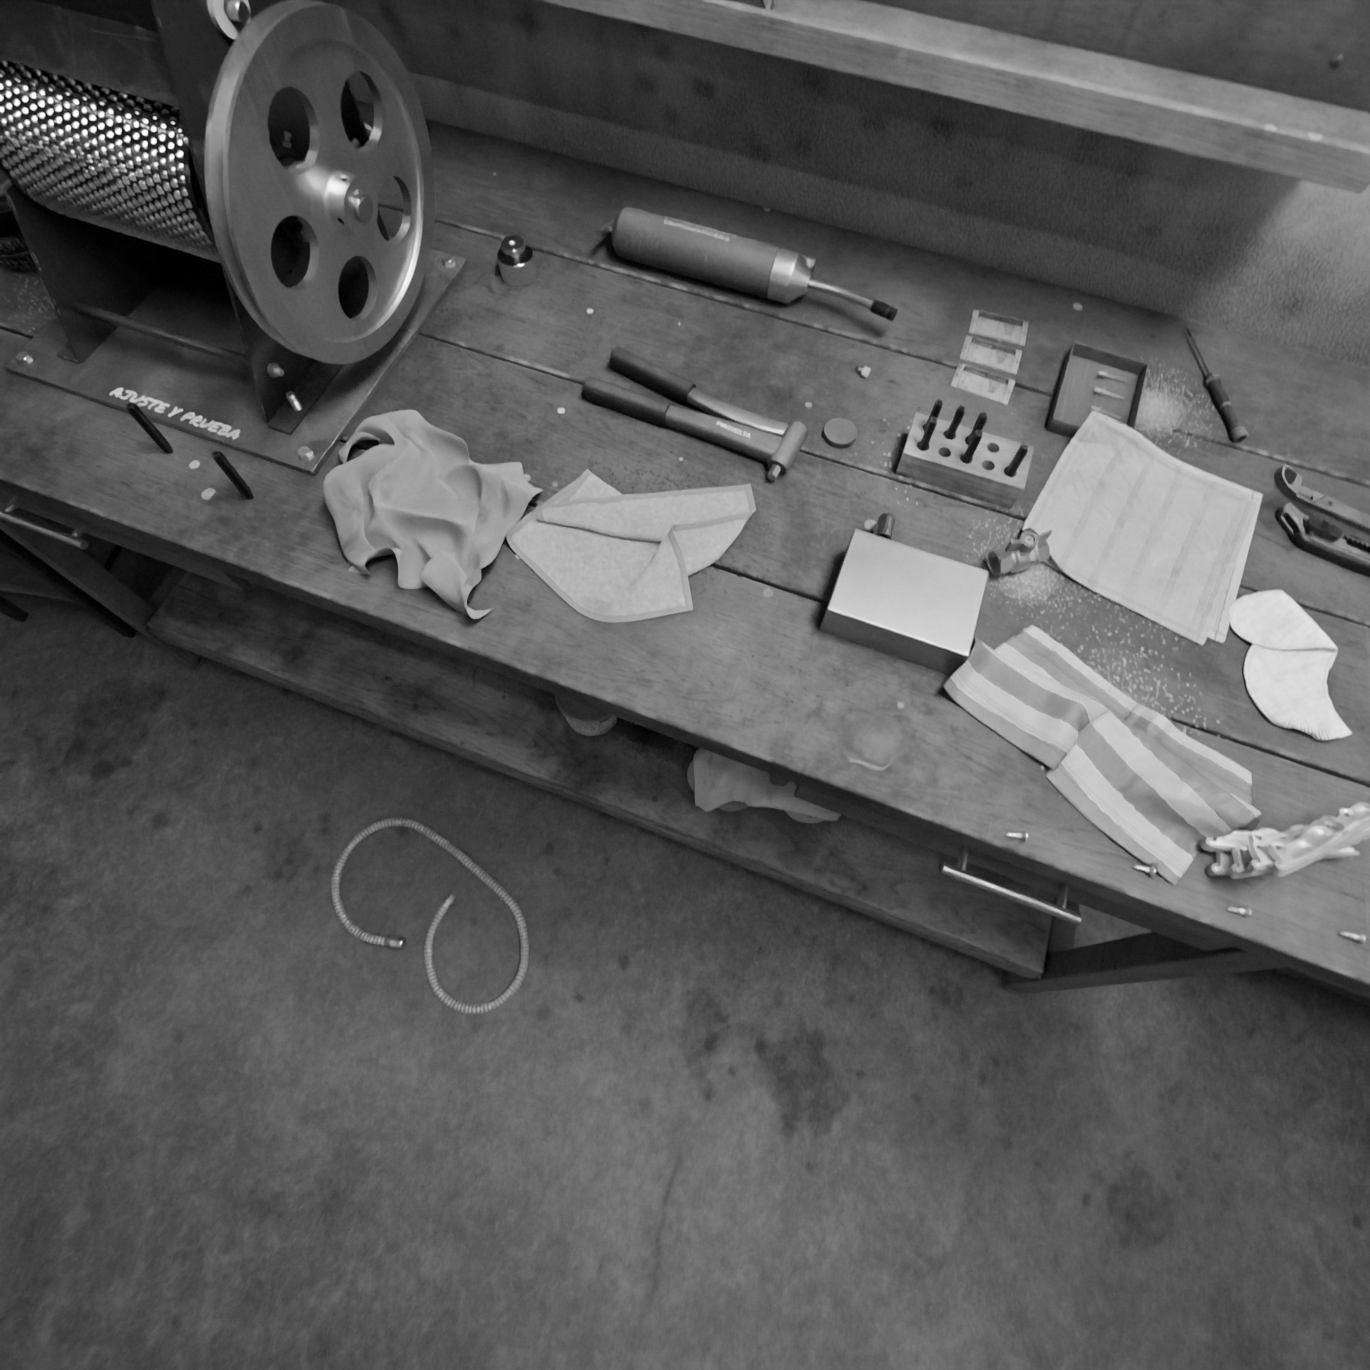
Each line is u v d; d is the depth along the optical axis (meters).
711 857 1.560
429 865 1.544
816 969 1.475
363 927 1.493
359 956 1.471
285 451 0.860
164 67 0.658
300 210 0.709
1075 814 0.710
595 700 0.761
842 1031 1.431
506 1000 1.432
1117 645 0.784
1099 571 0.817
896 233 1.040
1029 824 0.706
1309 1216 1.323
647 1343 1.237
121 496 0.841
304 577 0.802
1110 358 0.934
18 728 1.651
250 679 1.706
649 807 1.397
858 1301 1.264
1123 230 0.935
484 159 1.094
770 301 0.983
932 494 0.860
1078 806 0.711
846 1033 1.429
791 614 0.793
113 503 0.837
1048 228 0.964
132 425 0.883
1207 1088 1.402
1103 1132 1.370
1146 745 0.719
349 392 0.898
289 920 1.496
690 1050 1.413
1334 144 0.691
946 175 0.955
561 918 1.506
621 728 1.460
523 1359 1.226
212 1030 1.414
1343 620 0.802
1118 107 0.725
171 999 1.435
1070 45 0.779
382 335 0.867
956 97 0.765
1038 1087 1.398
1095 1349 1.244
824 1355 1.235
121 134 0.702
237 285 0.684
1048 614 0.798
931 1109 1.380
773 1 0.791
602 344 0.947
